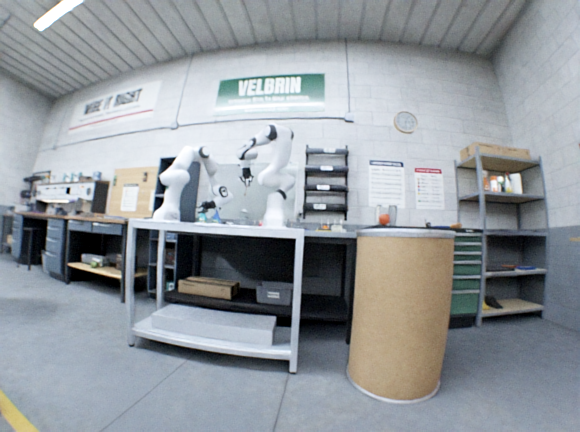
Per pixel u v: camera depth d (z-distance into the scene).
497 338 1.378
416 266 0.932
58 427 0.419
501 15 1.647
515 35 1.713
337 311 1.747
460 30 2.099
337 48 2.639
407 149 2.381
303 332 1.772
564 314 1.294
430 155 2.340
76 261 2.299
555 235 1.556
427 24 2.149
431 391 0.878
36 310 1.221
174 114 2.822
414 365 0.873
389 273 0.986
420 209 2.292
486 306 1.800
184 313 1.372
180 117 2.800
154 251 2.341
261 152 2.584
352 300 1.585
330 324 1.970
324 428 0.730
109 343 1.145
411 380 0.864
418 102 2.424
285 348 1.213
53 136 3.254
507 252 2.094
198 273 2.462
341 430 0.715
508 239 2.109
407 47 2.525
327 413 0.825
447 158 2.310
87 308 1.579
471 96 2.345
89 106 3.151
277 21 2.418
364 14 2.193
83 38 2.177
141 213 2.686
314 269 2.362
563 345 0.980
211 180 1.917
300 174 2.497
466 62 2.401
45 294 1.584
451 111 2.360
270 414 0.808
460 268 1.696
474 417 0.657
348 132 2.485
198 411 0.765
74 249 2.277
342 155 2.463
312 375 1.144
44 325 1.067
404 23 2.228
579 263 1.216
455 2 1.729
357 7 2.114
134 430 0.566
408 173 2.351
